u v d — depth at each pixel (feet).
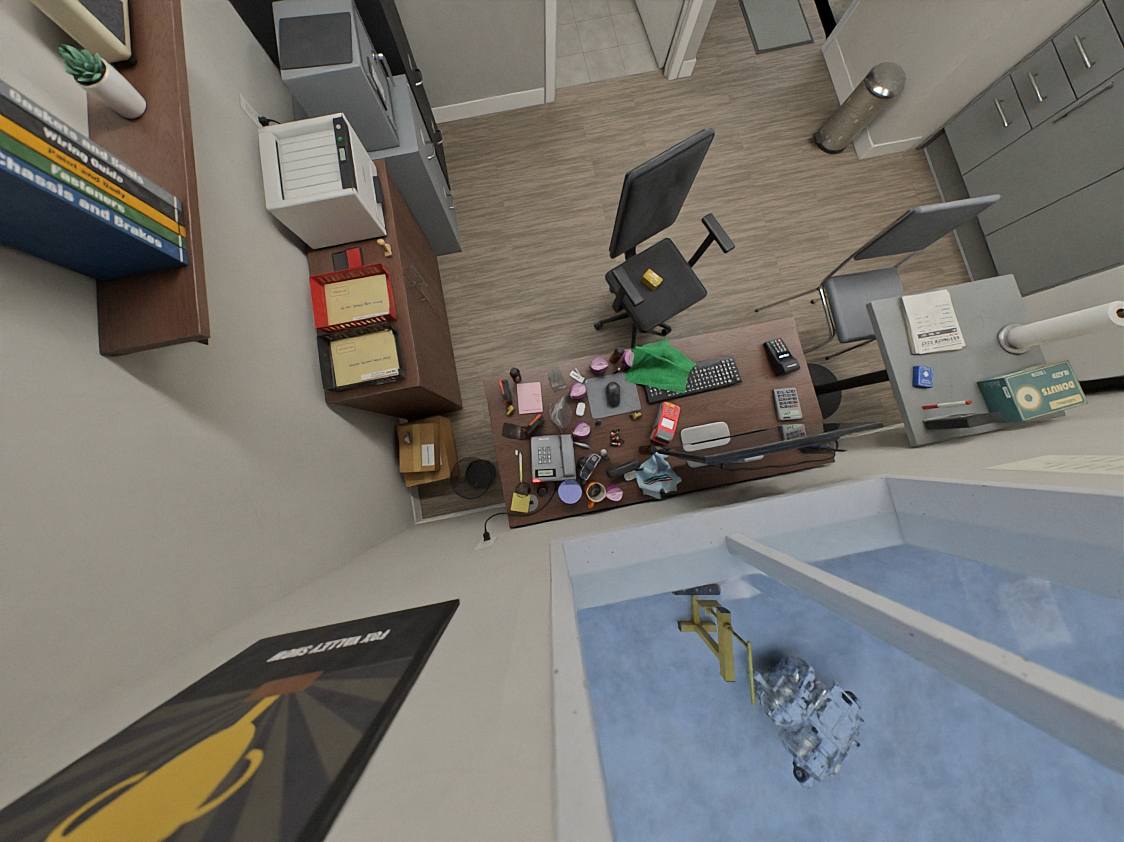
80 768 1.211
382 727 1.122
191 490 2.438
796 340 4.134
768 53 7.339
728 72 7.298
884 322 4.146
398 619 1.957
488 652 1.501
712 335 4.152
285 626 2.307
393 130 4.411
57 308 1.923
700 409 4.052
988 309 4.150
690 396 4.071
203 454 2.574
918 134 6.690
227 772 1.055
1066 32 5.007
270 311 3.557
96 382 2.029
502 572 2.529
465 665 1.437
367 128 4.280
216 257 3.032
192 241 2.147
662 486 3.778
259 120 3.932
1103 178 4.962
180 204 2.149
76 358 1.961
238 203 3.413
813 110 7.174
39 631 1.632
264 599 2.838
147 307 2.095
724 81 7.275
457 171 7.108
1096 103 4.879
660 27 6.897
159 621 2.103
